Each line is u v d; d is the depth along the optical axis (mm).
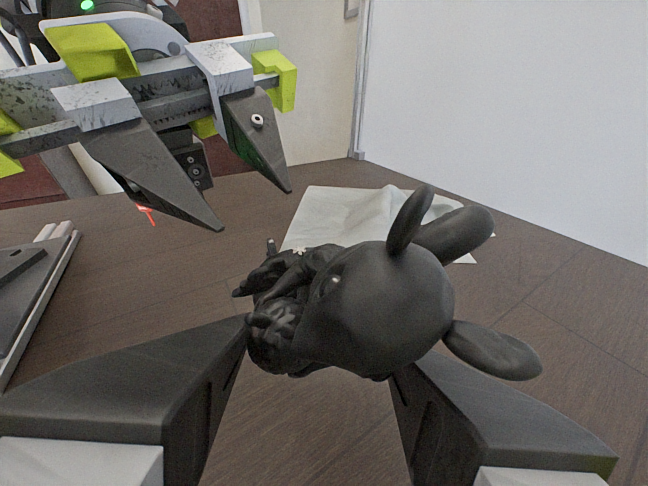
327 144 1391
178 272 313
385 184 604
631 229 342
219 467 155
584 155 360
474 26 430
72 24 89
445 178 568
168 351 53
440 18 474
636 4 285
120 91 94
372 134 735
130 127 98
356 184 601
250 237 387
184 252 350
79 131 99
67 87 89
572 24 332
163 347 55
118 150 93
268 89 154
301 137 1653
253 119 118
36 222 416
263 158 120
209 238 383
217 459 159
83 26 91
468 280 310
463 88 476
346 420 178
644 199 324
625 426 178
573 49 338
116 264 325
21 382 197
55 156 1258
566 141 372
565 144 374
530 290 296
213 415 55
